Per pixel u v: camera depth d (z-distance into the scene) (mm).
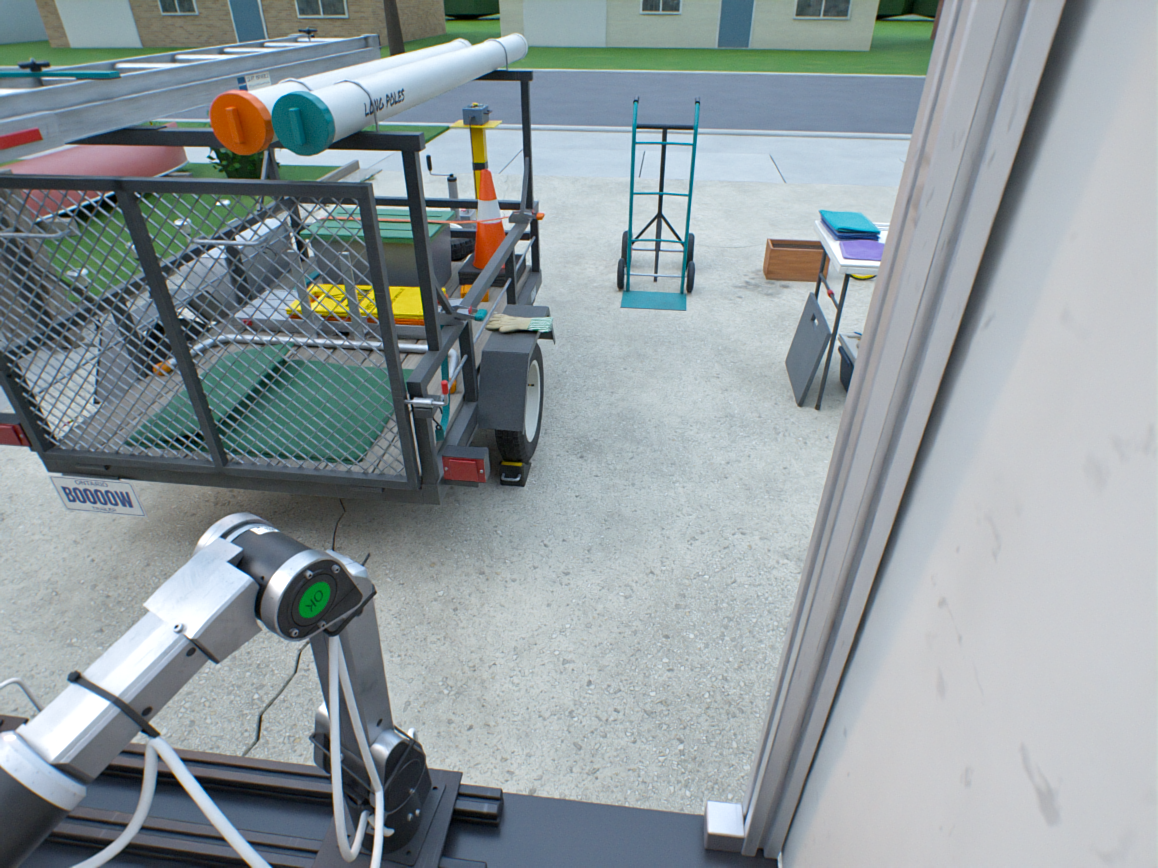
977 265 361
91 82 1637
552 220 5733
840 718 567
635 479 2723
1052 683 294
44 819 354
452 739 1780
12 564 2312
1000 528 362
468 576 2274
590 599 2189
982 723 359
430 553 2366
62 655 1996
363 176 6992
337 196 1506
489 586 2236
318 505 2584
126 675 393
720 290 4416
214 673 1948
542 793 1660
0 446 2911
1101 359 285
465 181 6886
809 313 3286
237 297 3105
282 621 443
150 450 2097
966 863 351
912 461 433
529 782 1683
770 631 2080
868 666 517
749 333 3869
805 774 635
